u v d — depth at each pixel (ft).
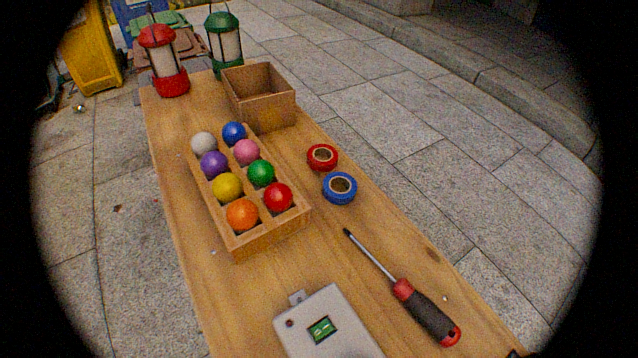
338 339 0.872
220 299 1.064
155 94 2.082
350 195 1.407
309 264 1.197
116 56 6.789
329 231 1.320
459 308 1.085
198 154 1.382
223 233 1.104
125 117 5.956
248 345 0.954
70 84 7.038
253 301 1.070
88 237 3.811
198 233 1.266
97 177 4.661
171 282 3.497
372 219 1.384
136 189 4.538
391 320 1.047
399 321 1.045
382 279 1.168
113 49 6.498
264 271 1.162
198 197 1.411
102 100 6.429
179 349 2.936
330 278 1.159
